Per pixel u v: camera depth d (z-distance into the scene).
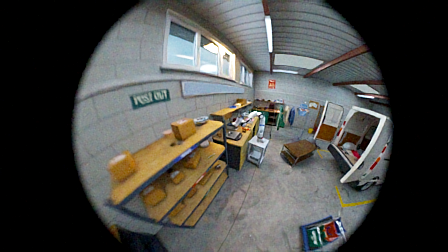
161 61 0.474
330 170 1.270
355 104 1.496
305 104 3.364
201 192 0.902
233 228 0.723
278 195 1.181
